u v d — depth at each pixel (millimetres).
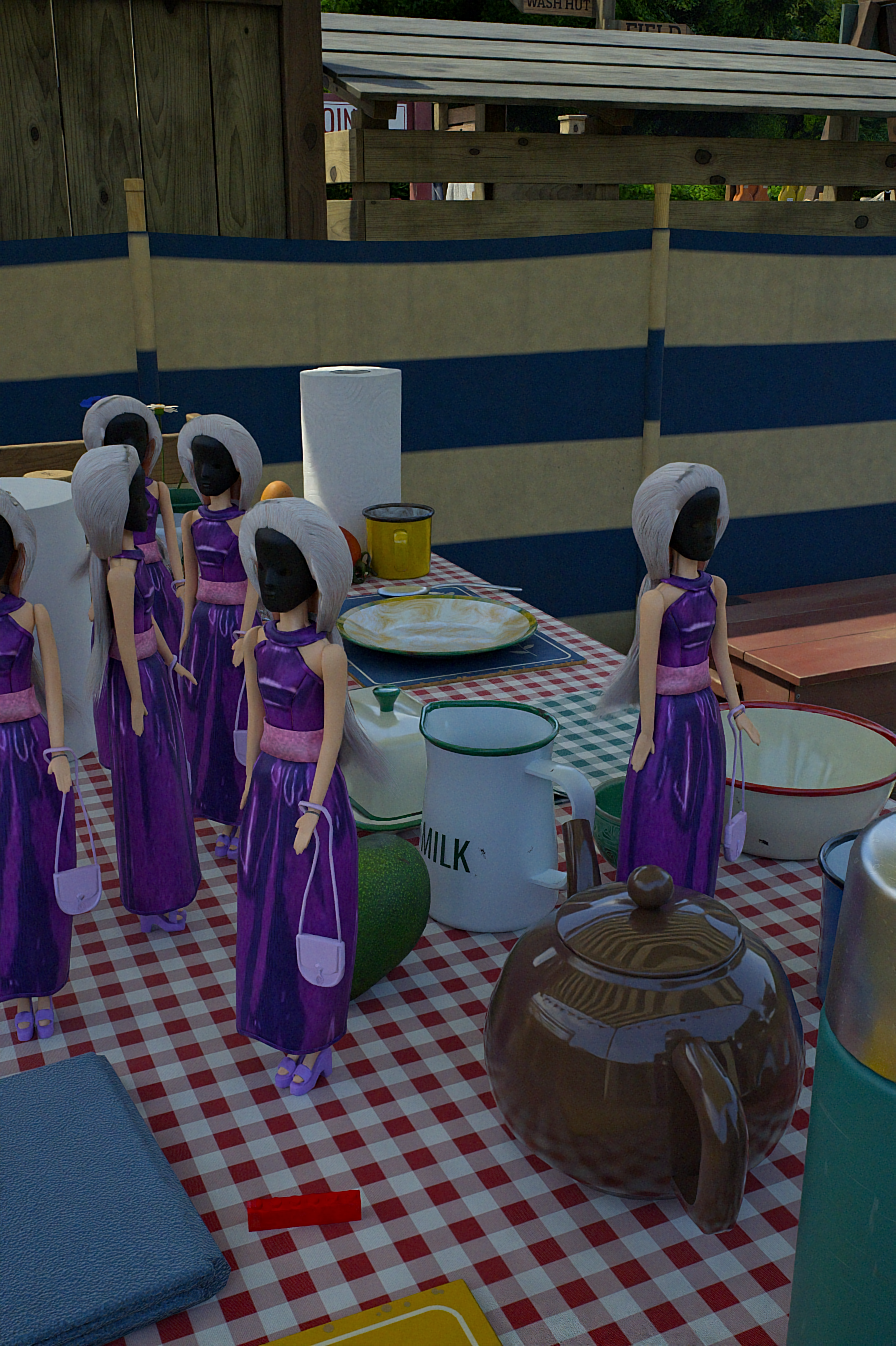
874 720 2355
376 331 2418
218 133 2315
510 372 2556
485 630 1360
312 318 2355
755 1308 528
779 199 12923
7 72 2154
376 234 2457
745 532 2844
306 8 2295
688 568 672
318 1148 618
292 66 2314
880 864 363
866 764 951
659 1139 543
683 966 558
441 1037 701
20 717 650
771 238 2656
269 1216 566
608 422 2658
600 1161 553
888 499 2969
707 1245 560
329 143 2508
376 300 2401
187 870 776
